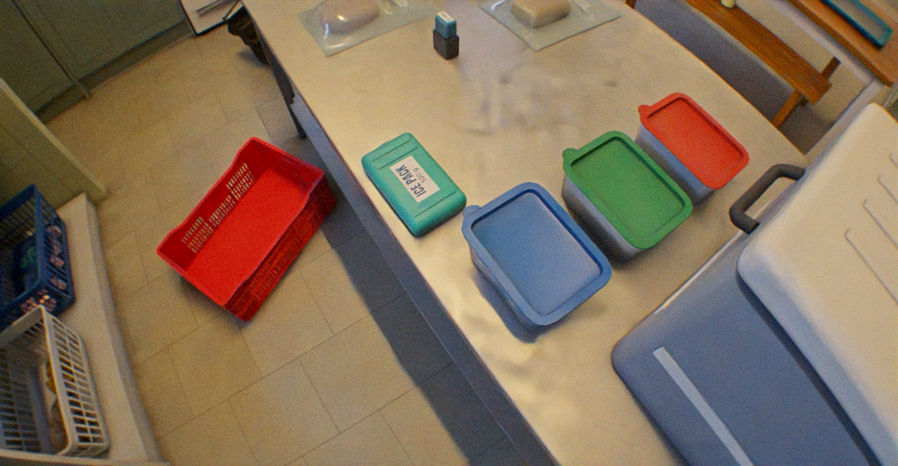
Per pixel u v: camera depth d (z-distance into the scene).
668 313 0.414
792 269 0.250
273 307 1.521
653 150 0.747
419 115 0.778
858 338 0.222
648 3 2.478
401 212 0.648
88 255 1.474
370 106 0.790
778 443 0.315
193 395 1.350
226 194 1.627
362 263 1.611
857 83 2.256
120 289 1.533
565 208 0.687
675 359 0.416
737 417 0.359
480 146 0.745
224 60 2.187
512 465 1.274
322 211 1.647
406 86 0.815
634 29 0.923
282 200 1.725
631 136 0.762
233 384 1.379
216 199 1.584
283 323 1.494
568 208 0.687
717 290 0.323
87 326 1.330
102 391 1.219
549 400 0.546
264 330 1.479
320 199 1.620
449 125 0.767
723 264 0.333
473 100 0.797
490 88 0.813
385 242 1.410
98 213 1.709
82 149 1.903
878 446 0.209
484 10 0.939
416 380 1.408
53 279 1.340
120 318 1.473
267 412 1.339
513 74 0.833
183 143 1.899
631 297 0.615
